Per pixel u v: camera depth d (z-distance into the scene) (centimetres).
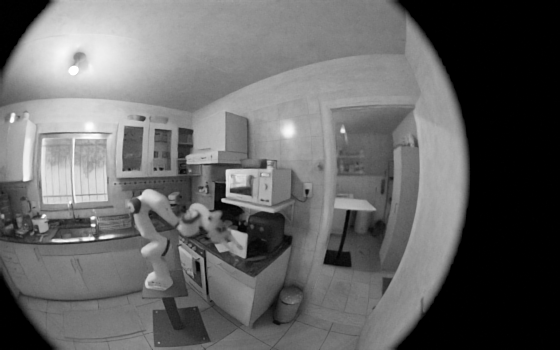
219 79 145.2
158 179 213.8
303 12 45.5
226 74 135.2
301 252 115.7
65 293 60.7
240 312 96.4
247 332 89.6
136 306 108.2
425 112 23.5
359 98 74.3
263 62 111.0
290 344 64.0
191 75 134.4
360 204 170.1
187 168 245.5
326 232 100.2
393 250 103.2
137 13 44.1
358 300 84.4
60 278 63.6
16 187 53.5
